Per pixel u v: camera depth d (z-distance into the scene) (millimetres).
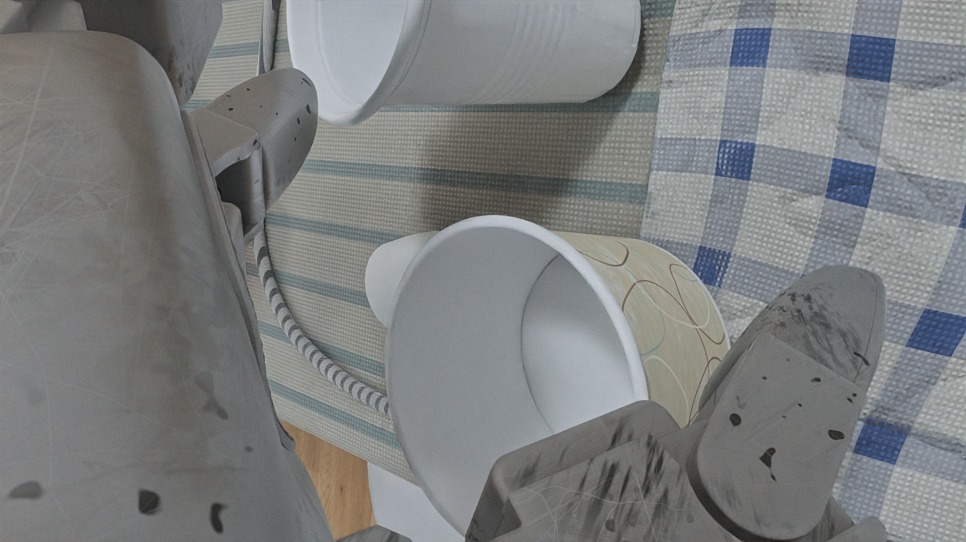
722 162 211
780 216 202
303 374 357
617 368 230
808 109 196
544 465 80
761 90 204
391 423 315
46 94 55
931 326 179
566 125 249
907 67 180
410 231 303
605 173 239
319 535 56
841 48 190
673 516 75
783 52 199
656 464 79
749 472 80
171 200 54
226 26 393
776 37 200
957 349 175
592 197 243
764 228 204
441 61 178
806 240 197
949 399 177
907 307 182
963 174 173
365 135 320
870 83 186
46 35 59
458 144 283
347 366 334
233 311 54
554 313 245
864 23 186
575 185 247
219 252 57
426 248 206
